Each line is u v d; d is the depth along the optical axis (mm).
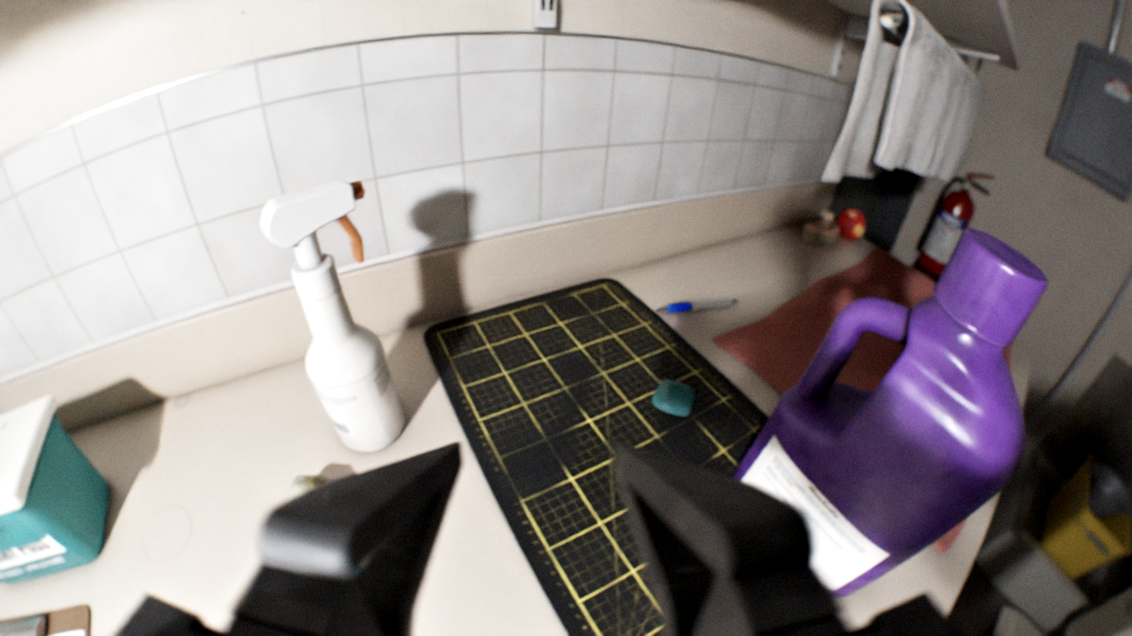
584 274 613
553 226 539
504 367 463
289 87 308
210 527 277
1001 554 752
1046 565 580
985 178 1018
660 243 655
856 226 769
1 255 201
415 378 449
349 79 332
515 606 262
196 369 392
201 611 215
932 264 1232
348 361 307
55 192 220
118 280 301
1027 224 898
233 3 242
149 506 275
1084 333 730
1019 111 799
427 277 490
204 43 249
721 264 674
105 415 343
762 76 563
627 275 633
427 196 443
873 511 194
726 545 62
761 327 528
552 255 563
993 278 125
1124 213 514
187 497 294
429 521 106
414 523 105
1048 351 884
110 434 329
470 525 315
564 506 329
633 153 541
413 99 373
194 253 339
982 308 134
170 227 311
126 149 249
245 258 373
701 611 81
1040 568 599
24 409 196
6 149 170
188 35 236
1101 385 663
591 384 445
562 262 579
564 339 504
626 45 439
